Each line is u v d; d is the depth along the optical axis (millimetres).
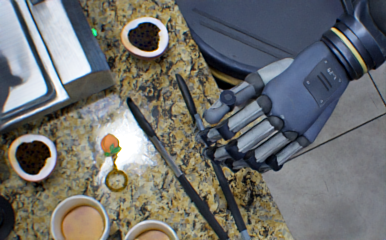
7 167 806
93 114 834
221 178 813
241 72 1557
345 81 692
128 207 815
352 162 1813
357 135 1831
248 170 843
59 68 751
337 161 1808
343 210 1782
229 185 836
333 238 1763
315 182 1789
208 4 1577
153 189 823
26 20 811
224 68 1563
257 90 664
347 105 1845
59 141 821
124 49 856
